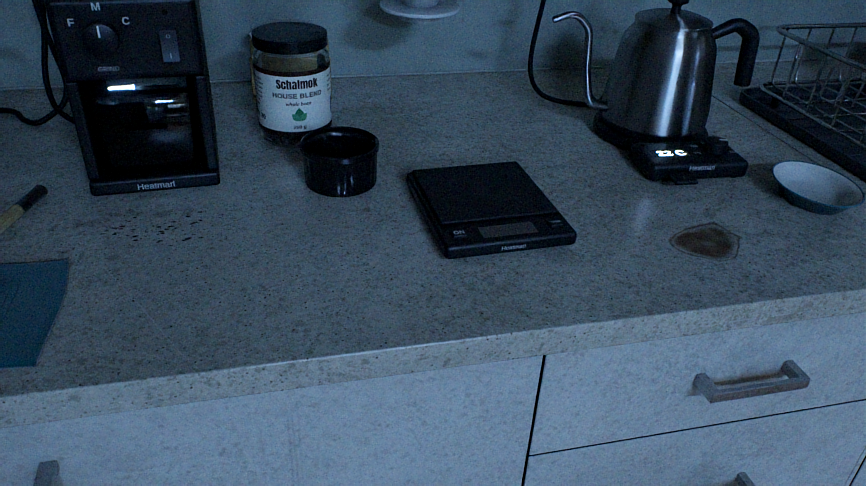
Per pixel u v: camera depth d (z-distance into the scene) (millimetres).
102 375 513
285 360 535
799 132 941
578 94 1060
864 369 761
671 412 720
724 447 778
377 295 610
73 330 554
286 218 714
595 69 1165
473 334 571
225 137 873
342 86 1044
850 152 912
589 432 706
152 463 588
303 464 632
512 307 604
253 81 966
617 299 621
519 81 1098
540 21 998
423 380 611
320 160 729
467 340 567
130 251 651
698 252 693
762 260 686
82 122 688
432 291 619
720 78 1154
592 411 689
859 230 745
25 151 816
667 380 691
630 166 854
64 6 625
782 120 970
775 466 824
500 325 583
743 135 953
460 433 660
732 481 819
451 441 663
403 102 1000
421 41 1078
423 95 1027
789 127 959
